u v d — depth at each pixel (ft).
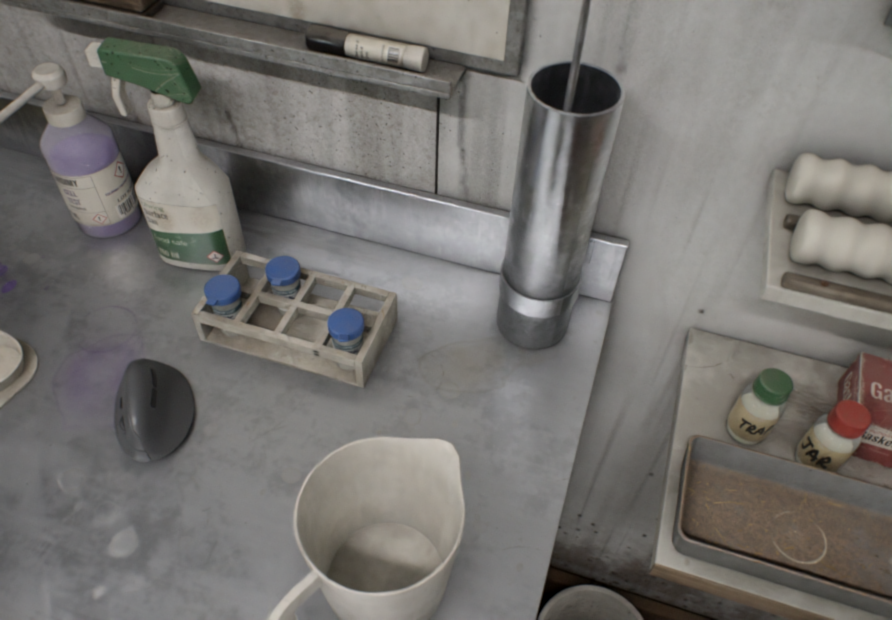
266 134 2.777
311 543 1.888
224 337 2.616
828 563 2.221
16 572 2.074
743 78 2.056
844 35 1.891
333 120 2.624
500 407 2.477
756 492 2.365
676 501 2.347
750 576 2.198
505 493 2.275
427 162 2.630
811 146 2.139
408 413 2.451
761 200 2.323
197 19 2.369
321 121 2.645
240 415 2.426
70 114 2.573
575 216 2.148
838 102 2.022
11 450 2.318
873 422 2.345
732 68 2.045
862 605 2.098
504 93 2.331
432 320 2.712
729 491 2.365
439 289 2.812
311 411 2.444
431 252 2.901
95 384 2.487
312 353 2.449
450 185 2.684
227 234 2.713
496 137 2.465
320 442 2.370
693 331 2.802
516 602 2.062
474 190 2.666
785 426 2.541
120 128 2.940
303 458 2.331
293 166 2.796
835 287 1.859
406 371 2.561
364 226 2.913
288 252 2.914
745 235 2.439
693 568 2.208
